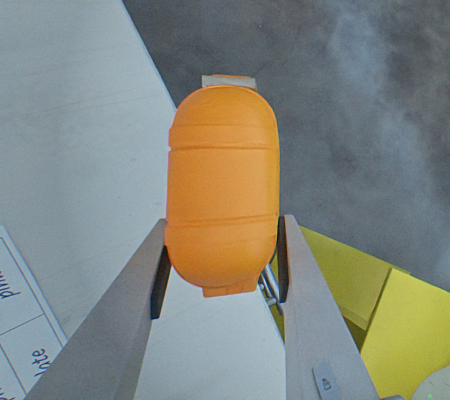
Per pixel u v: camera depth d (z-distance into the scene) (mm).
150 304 117
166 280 127
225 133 118
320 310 119
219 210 115
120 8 383
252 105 127
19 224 330
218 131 117
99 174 354
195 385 359
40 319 326
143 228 361
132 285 114
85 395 89
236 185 118
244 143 120
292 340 116
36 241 332
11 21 350
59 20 363
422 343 626
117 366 95
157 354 351
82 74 362
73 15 367
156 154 374
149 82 381
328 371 102
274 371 386
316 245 1300
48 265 333
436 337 637
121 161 362
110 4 380
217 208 115
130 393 105
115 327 103
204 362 364
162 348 353
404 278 630
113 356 96
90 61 366
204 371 363
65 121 352
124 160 363
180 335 360
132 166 365
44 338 325
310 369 102
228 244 117
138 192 363
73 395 88
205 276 118
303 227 1292
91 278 342
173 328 358
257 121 125
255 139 123
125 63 376
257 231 121
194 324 365
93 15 373
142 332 110
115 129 364
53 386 89
